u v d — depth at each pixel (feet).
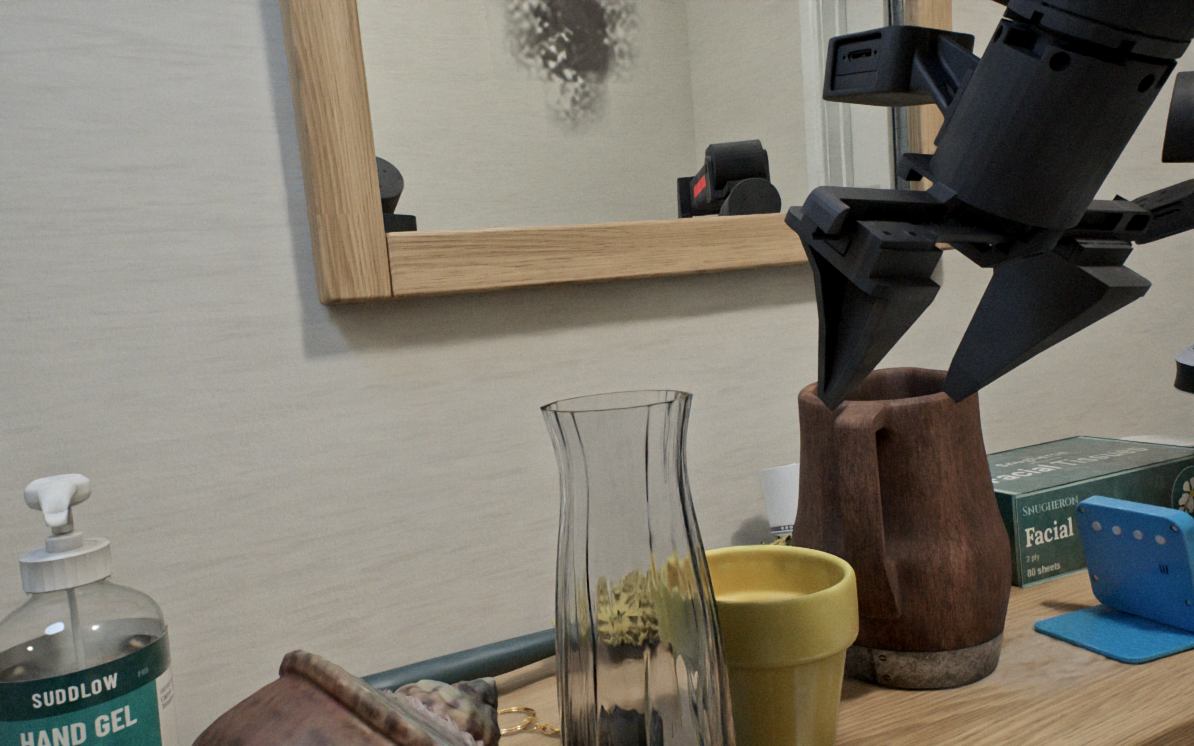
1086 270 1.281
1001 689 1.878
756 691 1.551
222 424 2.031
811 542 1.966
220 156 2.017
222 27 2.015
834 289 1.247
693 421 2.653
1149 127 3.649
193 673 2.022
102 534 1.930
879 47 1.295
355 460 2.174
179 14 1.975
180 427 1.992
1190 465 2.696
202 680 2.031
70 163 1.887
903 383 2.163
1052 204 1.125
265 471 2.077
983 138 1.125
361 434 2.179
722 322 2.695
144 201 1.949
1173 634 2.050
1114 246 1.310
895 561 1.829
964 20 3.143
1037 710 1.787
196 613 2.020
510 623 2.384
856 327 1.246
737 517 2.741
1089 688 1.863
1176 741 1.728
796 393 2.842
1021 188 1.117
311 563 2.132
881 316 1.122
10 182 1.841
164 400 1.976
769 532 2.803
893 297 1.095
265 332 2.068
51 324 1.877
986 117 1.120
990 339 1.384
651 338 2.574
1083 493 2.508
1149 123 3.648
